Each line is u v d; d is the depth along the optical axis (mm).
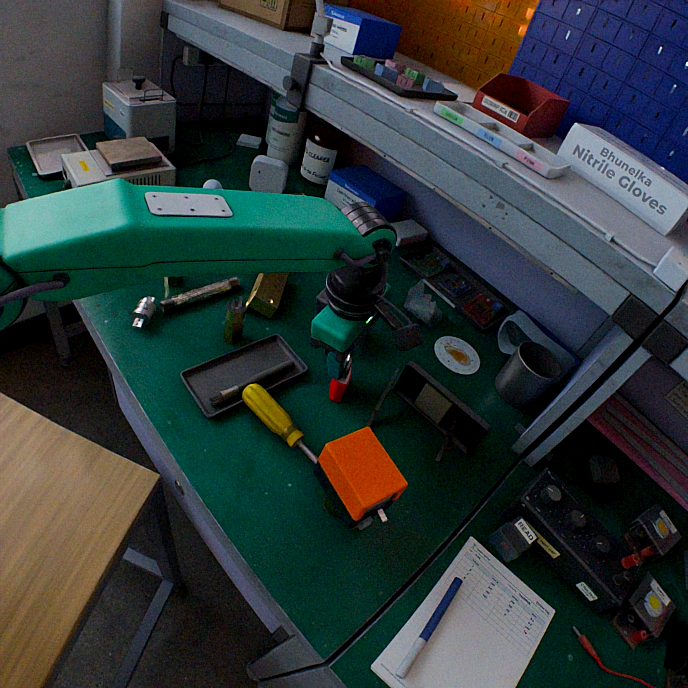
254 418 571
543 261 507
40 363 1388
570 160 612
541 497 527
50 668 374
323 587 443
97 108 1086
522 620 460
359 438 459
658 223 540
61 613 418
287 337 688
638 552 557
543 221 488
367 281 453
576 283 486
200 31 828
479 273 977
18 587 420
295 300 753
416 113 568
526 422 694
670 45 584
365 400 641
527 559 522
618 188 569
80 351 1472
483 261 958
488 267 954
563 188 531
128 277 287
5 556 437
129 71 986
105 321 612
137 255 278
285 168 936
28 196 767
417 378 624
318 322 487
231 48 777
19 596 413
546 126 696
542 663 428
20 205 264
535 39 749
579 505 535
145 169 822
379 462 444
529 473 622
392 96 617
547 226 486
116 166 777
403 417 637
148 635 847
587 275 472
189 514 609
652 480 674
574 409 577
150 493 556
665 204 524
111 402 1374
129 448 1285
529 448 666
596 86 709
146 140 862
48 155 882
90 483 537
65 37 892
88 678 831
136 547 1091
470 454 620
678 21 558
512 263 907
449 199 574
